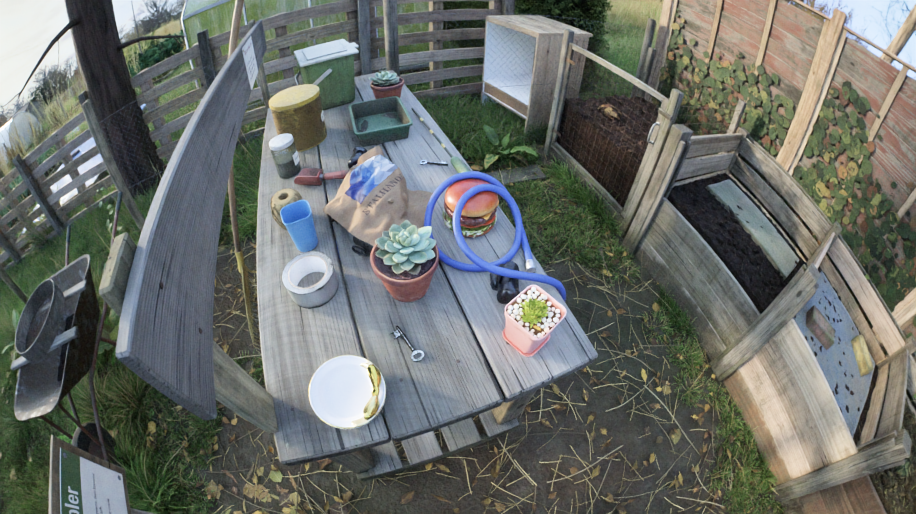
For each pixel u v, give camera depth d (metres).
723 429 1.109
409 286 0.590
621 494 1.027
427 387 0.552
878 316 0.660
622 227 1.891
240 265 1.273
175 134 2.821
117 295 0.191
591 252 1.837
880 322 0.643
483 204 0.707
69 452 0.194
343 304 0.654
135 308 0.193
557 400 1.321
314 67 1.043
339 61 1.072
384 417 0.551
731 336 1.229
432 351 0.595
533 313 0.532
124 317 0.184
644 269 1.771
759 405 1.036
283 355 0.577
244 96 0.717
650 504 0.973
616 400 1.303
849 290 0.968
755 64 1.300
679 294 1.551
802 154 1.209
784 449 0.823
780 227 1.412
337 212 0.746
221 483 1.000
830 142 0.950
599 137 1.904
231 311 1.561
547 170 2.324
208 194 0.419
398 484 1.100
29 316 0.651
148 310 0.213
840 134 0.846
